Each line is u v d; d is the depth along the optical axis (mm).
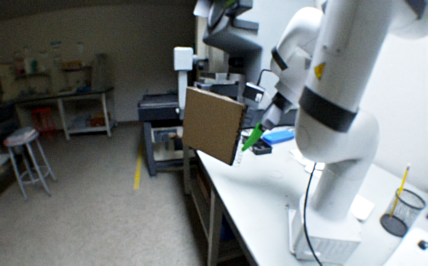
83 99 3109
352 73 137
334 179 255
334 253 248
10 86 2281
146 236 1202
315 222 276
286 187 496
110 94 3255
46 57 2632
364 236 298
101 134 3114
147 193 1682
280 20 769
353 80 138
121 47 3070
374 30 108
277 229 352
